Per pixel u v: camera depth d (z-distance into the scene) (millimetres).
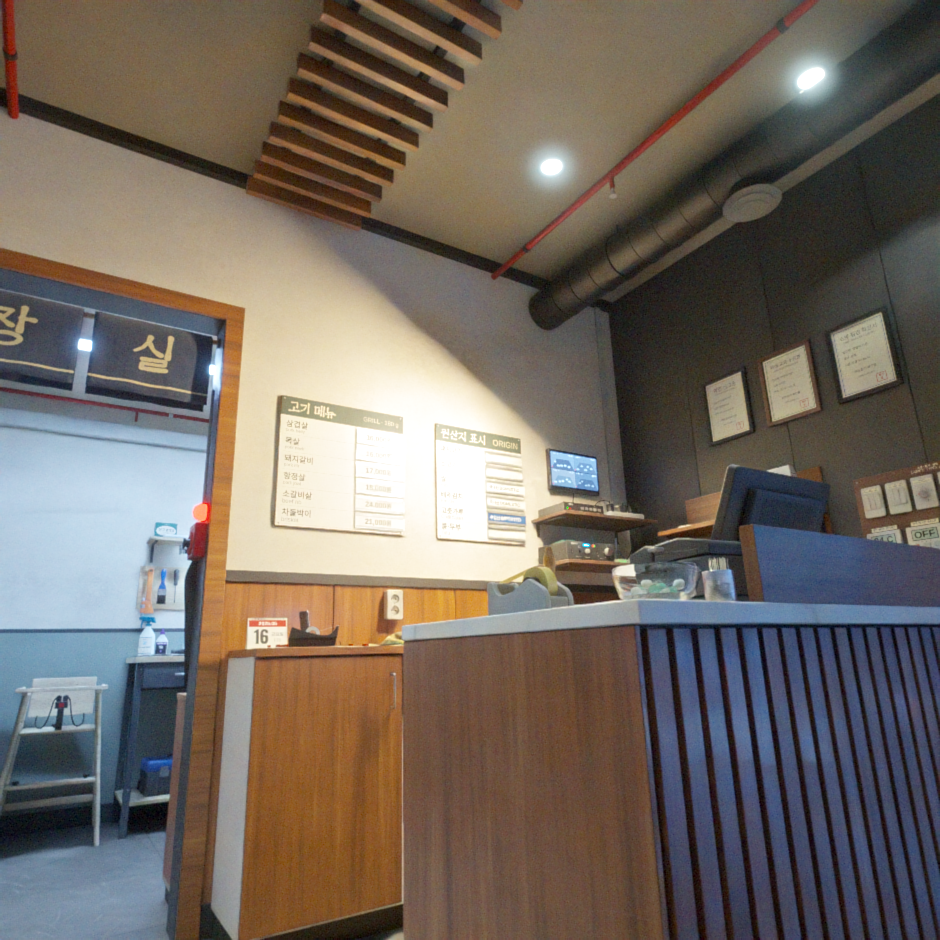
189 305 2556
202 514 2450
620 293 3841
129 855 3029
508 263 3374
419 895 1111
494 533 3082
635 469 3606
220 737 2256
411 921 1122
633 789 747
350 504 2721
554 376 3576
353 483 2752
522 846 899
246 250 2766
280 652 2075
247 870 1880
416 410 3031
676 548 1119
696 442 3274
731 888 759
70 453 4034
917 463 2404
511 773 939
